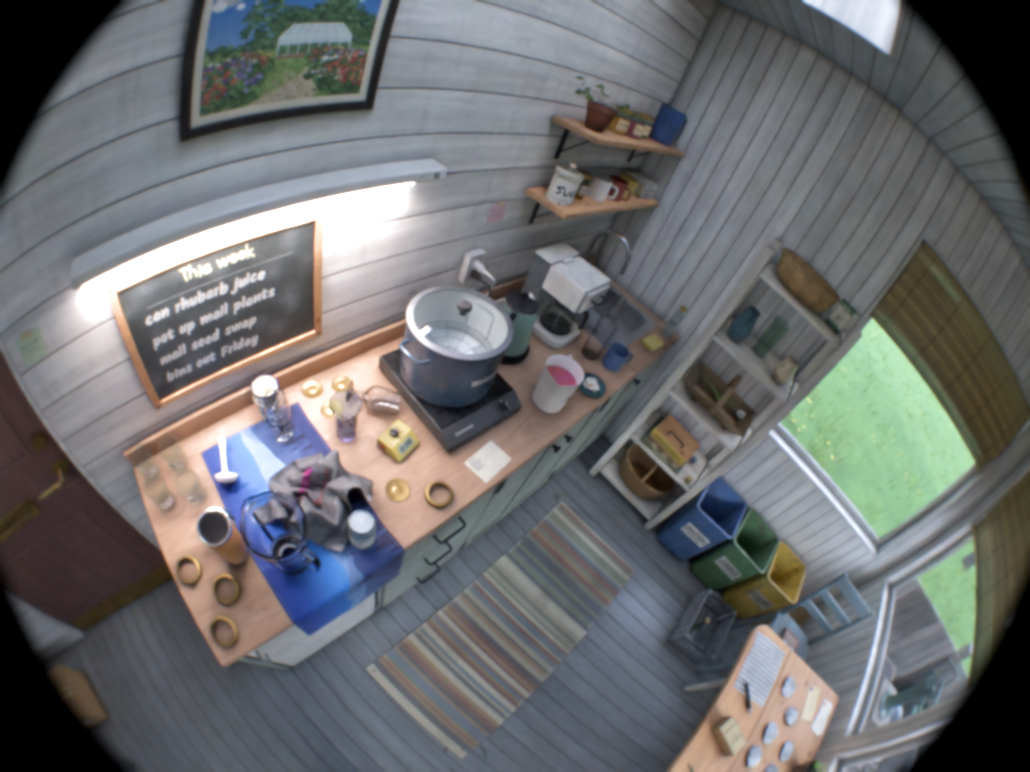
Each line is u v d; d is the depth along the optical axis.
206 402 0.935
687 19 1.073
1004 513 0.720
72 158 0.282
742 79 1.222
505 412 1.300
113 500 0.784
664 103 1.471
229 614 0.694
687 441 2.073
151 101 0.356
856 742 0.700
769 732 0.903
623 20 0.934
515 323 1.376
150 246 0.502
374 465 1.085
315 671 1.309
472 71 0.817
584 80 1.081
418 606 1.662
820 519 1.750
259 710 1.085
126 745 0.555
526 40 0.825
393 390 1.265
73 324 0.469
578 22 0.858
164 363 0.739
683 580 2.118
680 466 2.029
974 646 0.465
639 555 2.159
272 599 0.763
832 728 0.910
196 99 0.425
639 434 2.109
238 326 0.870
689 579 2.131
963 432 1.042
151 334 0.665
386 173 0.833
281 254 0.836
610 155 1.527
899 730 0.532
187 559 0.726
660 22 1.022
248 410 1.048
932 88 0.405
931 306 1.040
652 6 0.932
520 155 1.187
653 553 2.190
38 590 0.528
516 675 1.561
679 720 1.531
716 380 1.893
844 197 1.170
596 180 1.405
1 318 0.270
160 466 0.832
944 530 1.155
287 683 1.223
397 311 1.338
